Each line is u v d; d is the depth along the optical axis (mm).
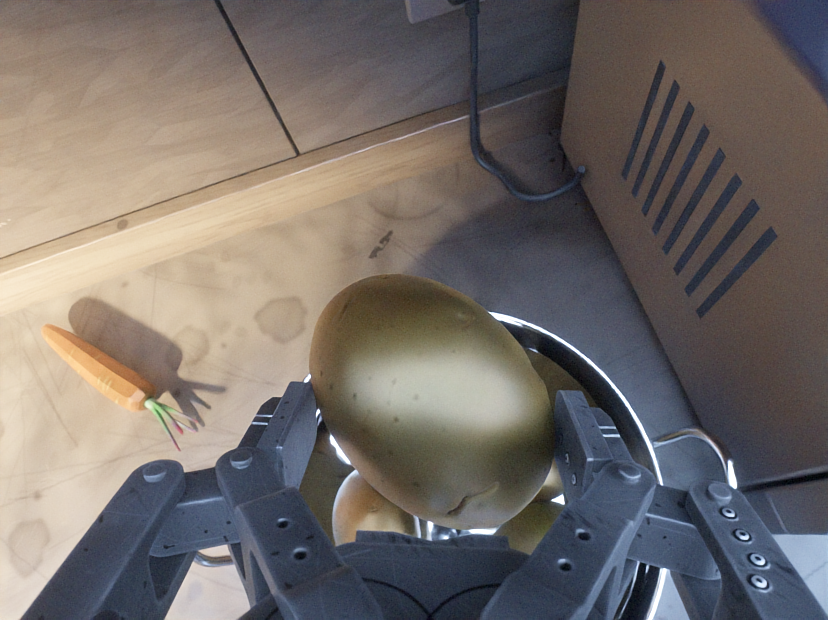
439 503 151
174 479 124
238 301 509
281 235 530
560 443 163
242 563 126
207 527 127
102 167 439
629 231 417
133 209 492
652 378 432
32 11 318
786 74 213
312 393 171
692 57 270
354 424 148
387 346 147
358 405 147
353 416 148
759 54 224
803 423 276
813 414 265
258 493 120
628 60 333
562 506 364
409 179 534
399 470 147
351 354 150
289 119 452
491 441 146
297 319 494
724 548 107
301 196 512
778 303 266
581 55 397
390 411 144
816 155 212
